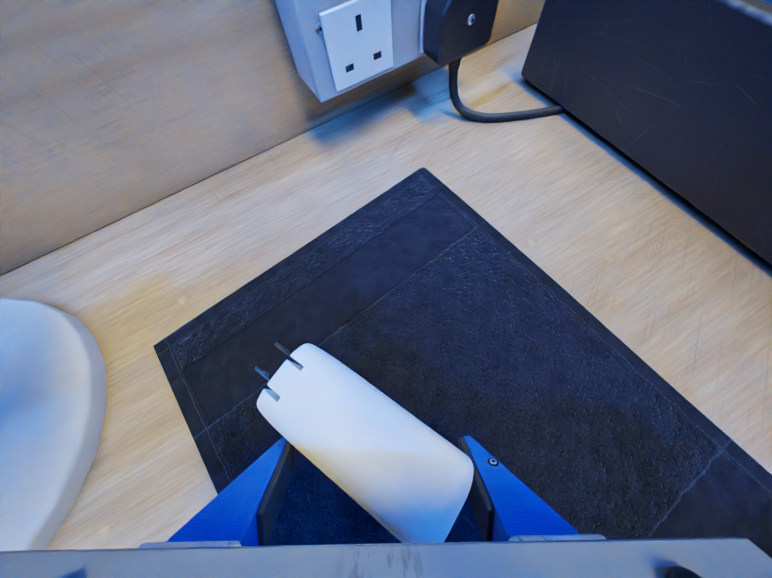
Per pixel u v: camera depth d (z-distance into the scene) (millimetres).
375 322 193
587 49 214
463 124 263
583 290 195
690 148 192
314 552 52
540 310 188
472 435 163
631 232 209
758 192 175
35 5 146
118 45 171
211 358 192
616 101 215
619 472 152
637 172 229
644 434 157
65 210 223
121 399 190
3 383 174
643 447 155
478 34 210
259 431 172
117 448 179
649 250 203
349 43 192
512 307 190
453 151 252
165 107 205
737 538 55
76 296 223
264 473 96
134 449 178
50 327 198
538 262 206
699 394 166
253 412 177
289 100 244
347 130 271
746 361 171
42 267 236
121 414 186
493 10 201
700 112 179
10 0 142
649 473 151
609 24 196
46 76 166
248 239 232
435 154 252
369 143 263
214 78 207
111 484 171
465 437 114
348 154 259
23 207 208
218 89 213
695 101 178
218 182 258
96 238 244
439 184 234
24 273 235
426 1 194
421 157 252
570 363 174
